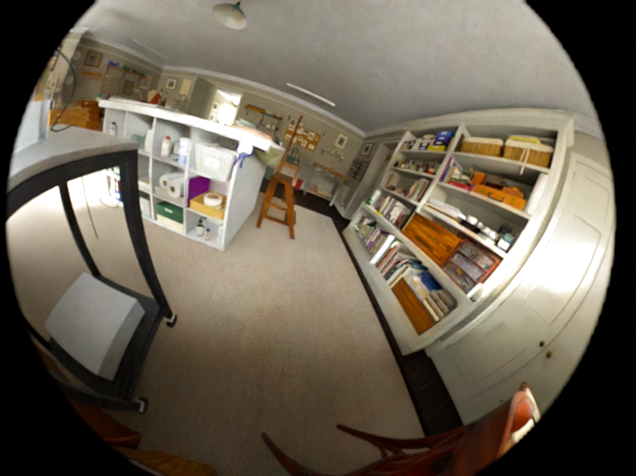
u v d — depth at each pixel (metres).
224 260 0.966
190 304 0.585
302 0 0.539
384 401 0.438
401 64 0.936
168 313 0.399
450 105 1.043
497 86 0.433
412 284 1.019
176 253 0.788
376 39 0.775
